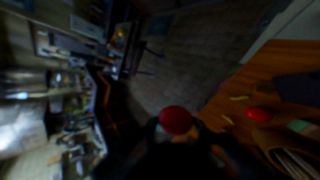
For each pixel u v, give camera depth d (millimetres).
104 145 1528
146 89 2134
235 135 347
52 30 3656
